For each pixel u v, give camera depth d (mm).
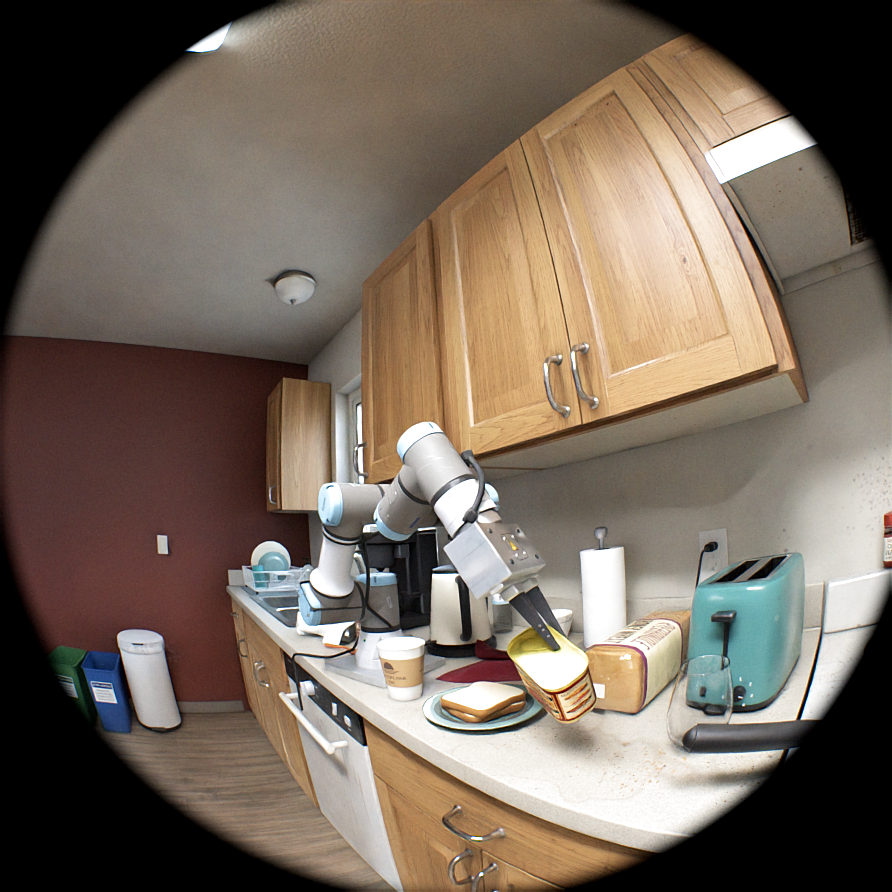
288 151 1128
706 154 442
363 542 767
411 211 1564
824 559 545
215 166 1091
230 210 1348
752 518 704
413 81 919
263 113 927
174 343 2333
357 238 1699
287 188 1313
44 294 1330
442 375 1074
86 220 1039
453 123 1112
